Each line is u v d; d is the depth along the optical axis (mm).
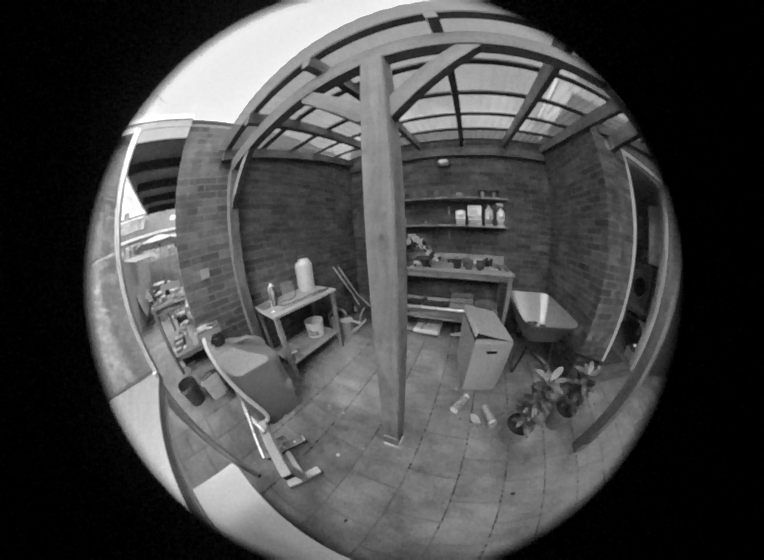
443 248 2073
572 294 941
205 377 786
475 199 1606
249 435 649
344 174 2186
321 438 790
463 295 2071
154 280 2386
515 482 283
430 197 1955
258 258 1288
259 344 982
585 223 683
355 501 376
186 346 1072
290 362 1216
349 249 2526
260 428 496
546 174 1164
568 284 1022
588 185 513
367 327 2281
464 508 253
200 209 713
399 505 352
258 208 1200
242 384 678
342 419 966
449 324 2203
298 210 1621
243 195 1033
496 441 626
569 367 764
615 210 320
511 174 1406
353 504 355
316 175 1739
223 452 275
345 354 1731
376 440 805
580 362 676
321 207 1916
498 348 969
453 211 1885
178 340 1090
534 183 1295
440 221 1993
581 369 461
